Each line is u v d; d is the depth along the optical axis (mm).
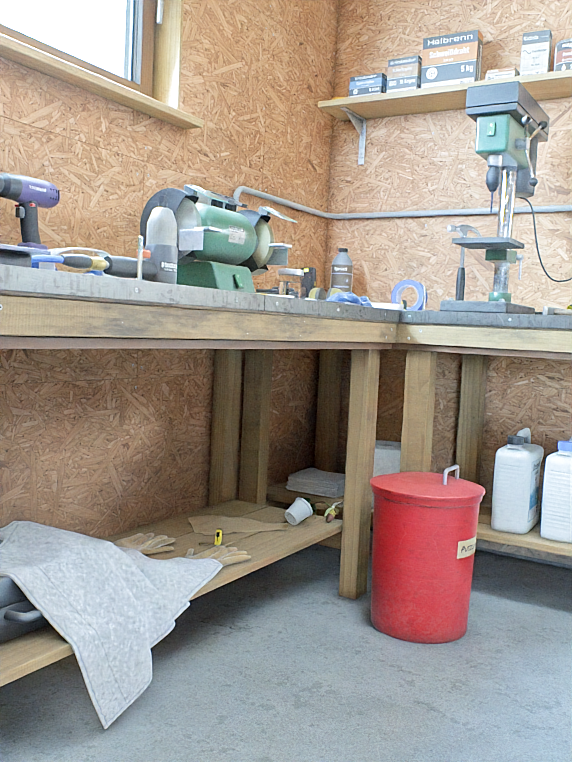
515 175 2384
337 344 1995
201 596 2266
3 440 1843
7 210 1800
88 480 2097
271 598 2278
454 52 2713
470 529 2009
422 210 2942
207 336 1492
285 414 2985
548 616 2243
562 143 2669
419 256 2955
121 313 1281
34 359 1903
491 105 2192
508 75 2614
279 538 2135
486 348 2185
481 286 2835
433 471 2958
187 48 2310
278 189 2812
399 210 2991
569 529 2224
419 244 2954
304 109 2925
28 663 1303
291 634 2019
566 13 2647
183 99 2312
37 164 1864
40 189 1715
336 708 1637
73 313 1190
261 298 1636
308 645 1954
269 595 2302
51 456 1976
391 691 1727
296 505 2281
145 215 1877
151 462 2318
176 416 2404
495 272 2414
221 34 2447
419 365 2323
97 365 2091
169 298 1375
